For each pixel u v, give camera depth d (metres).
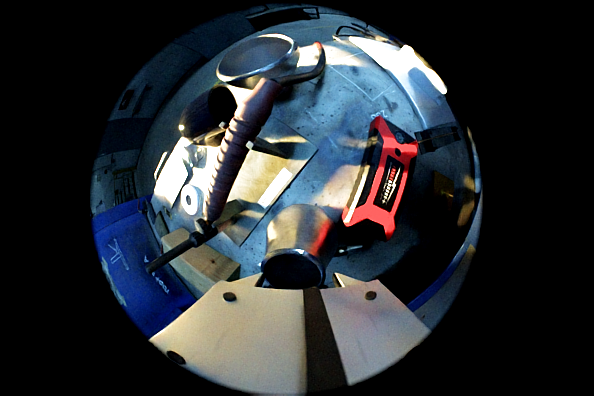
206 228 0.144
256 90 0.069
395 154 0.134
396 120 0.150
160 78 0.641
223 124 0.089
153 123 1.473
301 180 0.213
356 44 0.102
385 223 0.151
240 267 0.284
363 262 0.218
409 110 0.132
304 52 0.149
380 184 0.146
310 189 0.213
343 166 0.194
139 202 0.336
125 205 0.271
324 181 0.205
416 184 0.164
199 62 0.986
